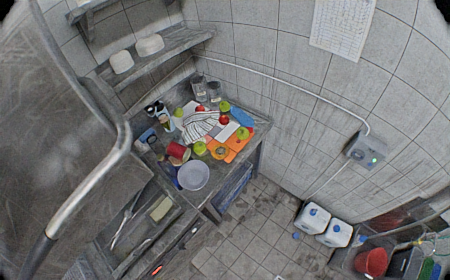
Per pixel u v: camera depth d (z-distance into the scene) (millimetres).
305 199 1437
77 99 169
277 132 1072
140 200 899
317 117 761
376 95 461
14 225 110
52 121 149
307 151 989
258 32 637
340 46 447
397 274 590
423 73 253
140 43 602
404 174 526
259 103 993
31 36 72
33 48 83
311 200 1371
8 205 100
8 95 77
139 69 567
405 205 588
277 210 1478
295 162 1161
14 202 112
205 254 1315
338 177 928
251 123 996
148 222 870
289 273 1132
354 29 364
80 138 197
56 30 354
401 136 458
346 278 982
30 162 134
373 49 362
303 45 550
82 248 270
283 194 1560
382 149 533
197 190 798
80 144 201
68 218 157
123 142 208
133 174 327
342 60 481
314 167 1043
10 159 101
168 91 1060
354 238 960
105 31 550
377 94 456
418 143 398
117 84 526
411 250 595
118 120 225
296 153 1082
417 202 503
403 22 210
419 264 491
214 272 1215
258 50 715
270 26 578
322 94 652
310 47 536
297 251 1233
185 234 725
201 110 1049
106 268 580
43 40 90
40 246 118
